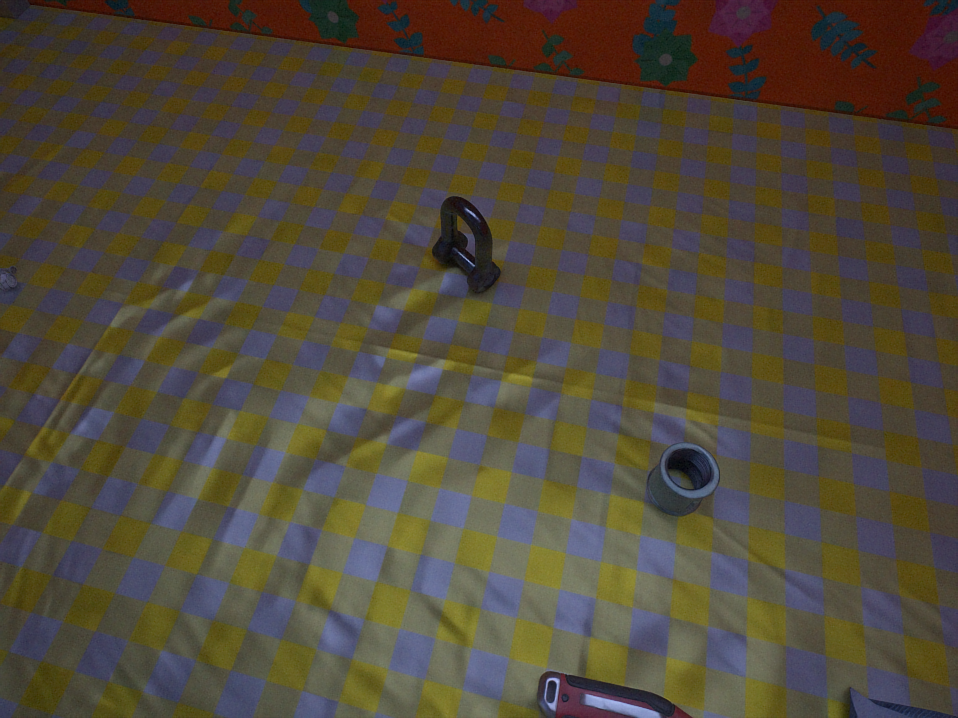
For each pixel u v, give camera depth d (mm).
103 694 426
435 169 685
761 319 575
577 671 428
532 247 625
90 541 480
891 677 422
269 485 501
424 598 454
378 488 498
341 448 516
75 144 717
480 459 509
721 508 484
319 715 417
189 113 742
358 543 476
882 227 630
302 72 779
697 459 469
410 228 641
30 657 439
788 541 470
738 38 676
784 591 452
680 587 455
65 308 596
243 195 670
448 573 463
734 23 663
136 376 555
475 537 476
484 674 428
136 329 582
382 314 586
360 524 483
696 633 439
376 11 752
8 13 844
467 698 421
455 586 458
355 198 664
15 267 618
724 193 658
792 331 567
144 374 556
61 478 507
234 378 553
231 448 518
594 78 758
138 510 492
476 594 455
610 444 514
